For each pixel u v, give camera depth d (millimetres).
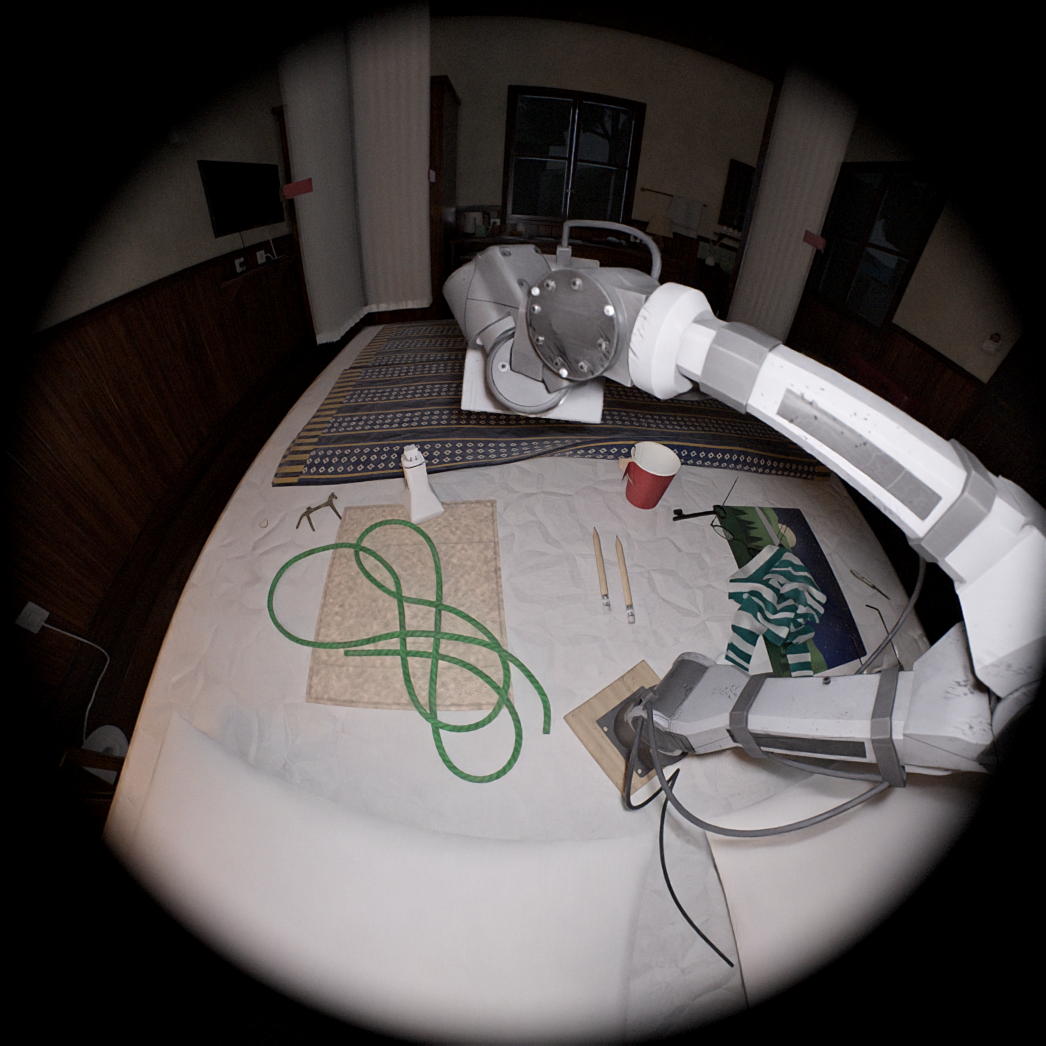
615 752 359
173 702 313
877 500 89
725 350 110
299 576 497
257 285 1514
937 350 1031
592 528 600
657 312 122
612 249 2056
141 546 941
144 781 222
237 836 171
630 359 140
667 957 179
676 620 492
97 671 621
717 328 119
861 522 664
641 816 310
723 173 1758
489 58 1133
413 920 156
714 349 113
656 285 148
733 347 108
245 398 1680
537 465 697
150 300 778
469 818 306
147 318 795
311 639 432
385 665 420
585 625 484
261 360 1784
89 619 633
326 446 691
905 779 92
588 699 414
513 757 354
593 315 138
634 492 618
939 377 1060
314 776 309
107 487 750
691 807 313
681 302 119
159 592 924
